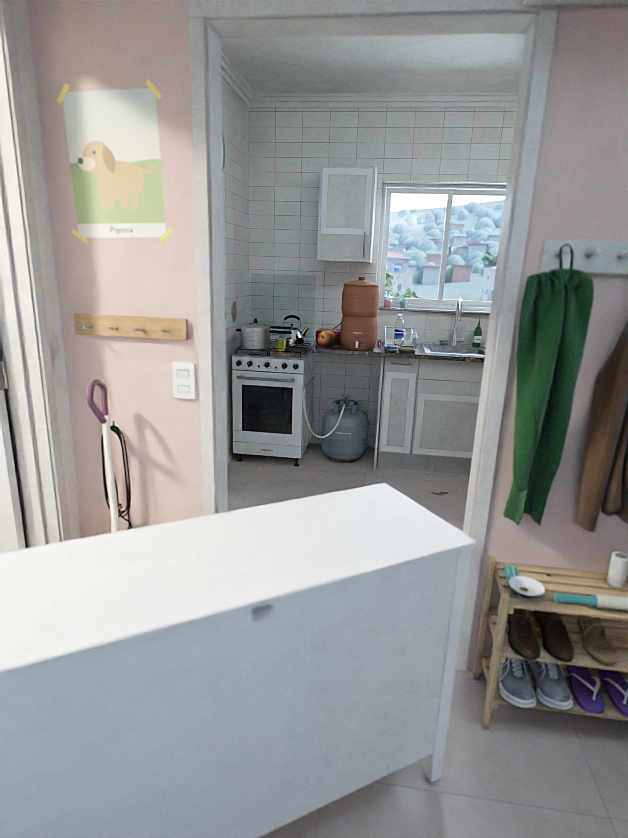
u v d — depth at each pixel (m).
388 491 1.637
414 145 3.773
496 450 1.736
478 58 3.010
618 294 1.565
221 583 1.138
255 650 1.123
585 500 1.632
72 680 0.950
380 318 4.142
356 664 1.278
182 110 1.590
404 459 3.939
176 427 1.883
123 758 1.044
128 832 1.099
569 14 1.394
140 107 1.603
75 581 1.127
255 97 3.794
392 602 1.277
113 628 0.988
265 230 4.077
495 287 1.687
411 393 3.725
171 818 1.142
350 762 1.366
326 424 4.028
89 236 1.735
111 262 1.749
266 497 3.428
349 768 1.371
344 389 4.341
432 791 1.535
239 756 1.184
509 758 1.648
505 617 1.624
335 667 1.248
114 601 1.066
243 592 1.110
